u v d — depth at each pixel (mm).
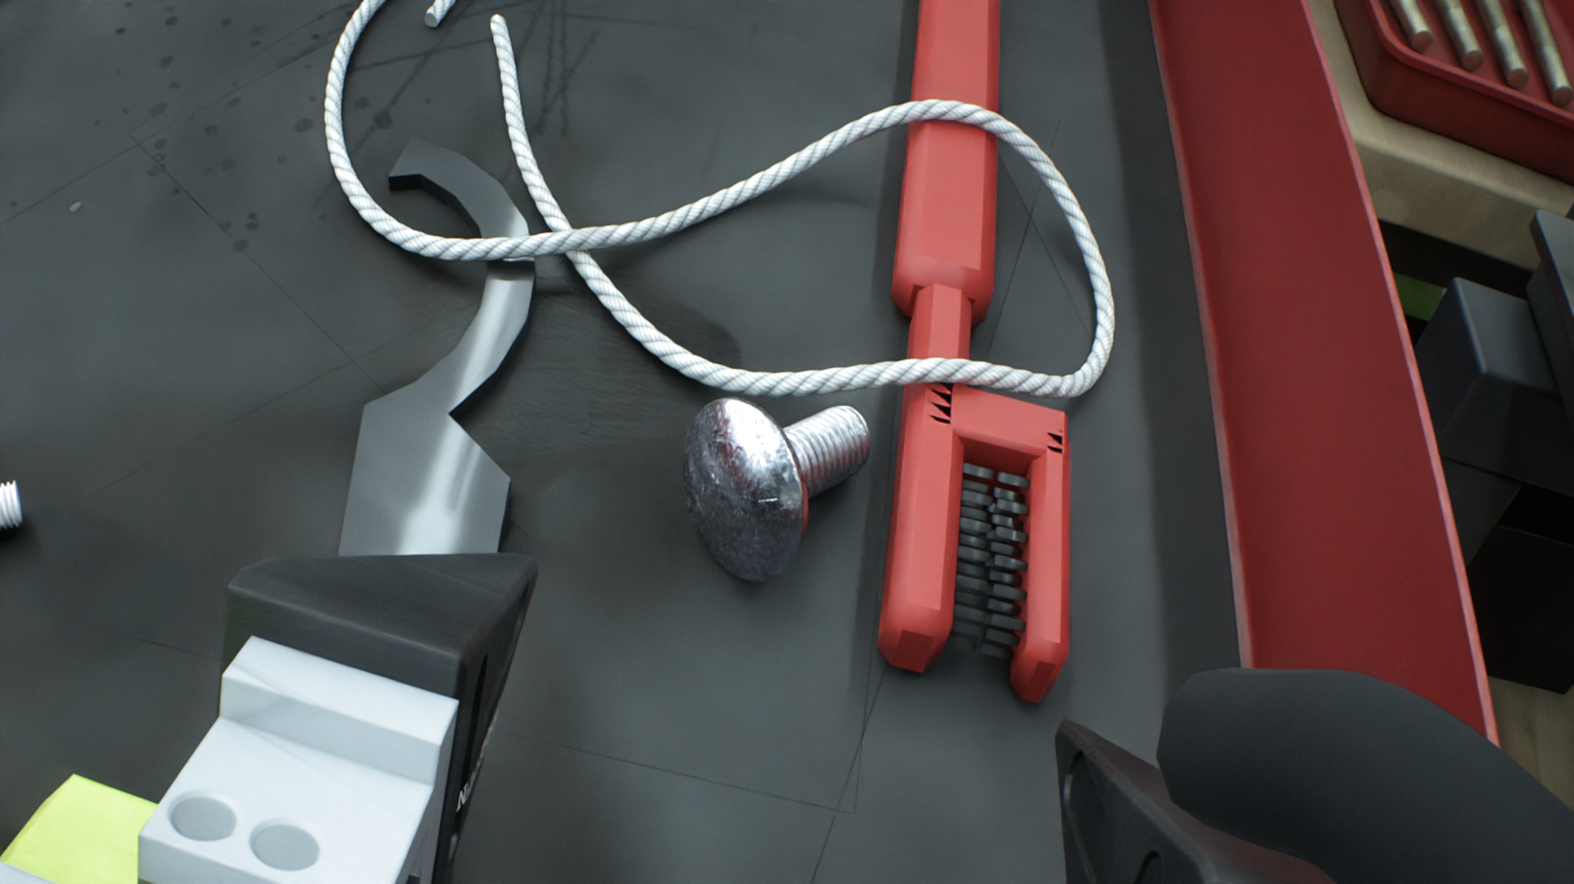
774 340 277
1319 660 216
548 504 251
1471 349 439
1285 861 141
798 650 238
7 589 233
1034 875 218
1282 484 243
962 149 292
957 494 241
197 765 115
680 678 233
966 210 281
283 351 267
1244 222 279
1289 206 252
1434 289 1238
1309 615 223
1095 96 337
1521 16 589
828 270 290
